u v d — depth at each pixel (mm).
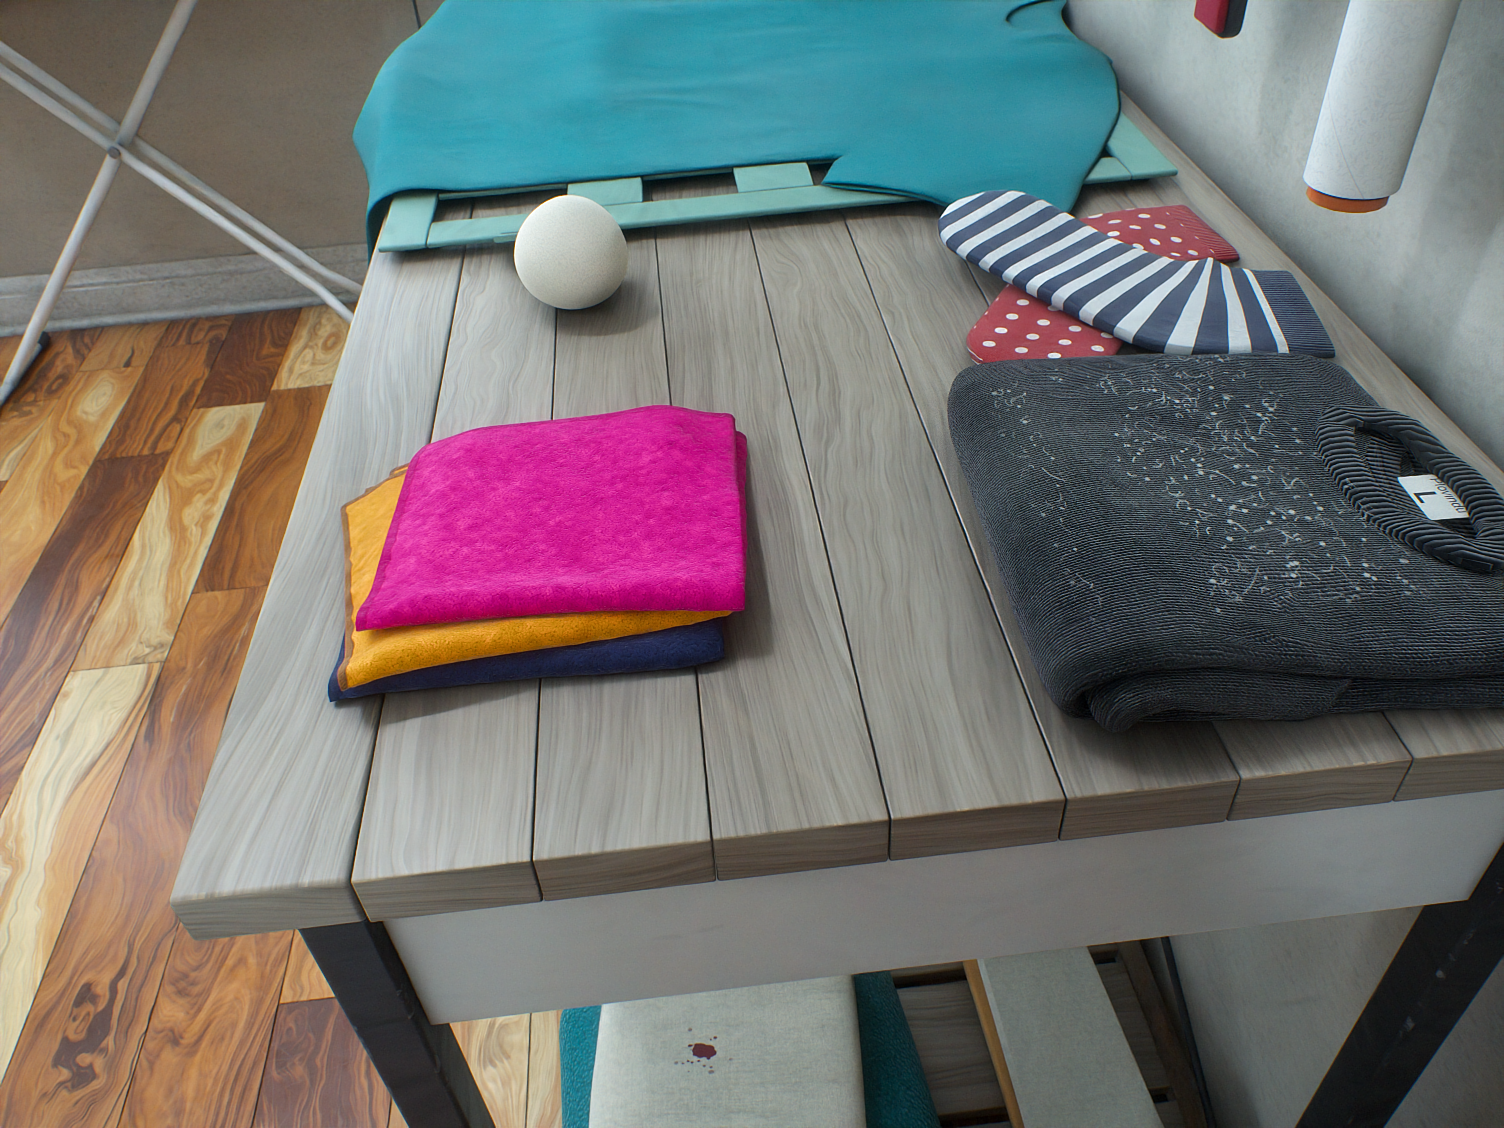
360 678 483
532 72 1055
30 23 2286
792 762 463
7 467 2264
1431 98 630
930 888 515
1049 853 507
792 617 525
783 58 1045
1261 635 444
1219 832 509
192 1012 1373
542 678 506
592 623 500
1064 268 707
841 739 470
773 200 831
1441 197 630
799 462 614
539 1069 1297
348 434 658
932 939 543
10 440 2337
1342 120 592
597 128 943
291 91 2415
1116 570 466
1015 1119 1048
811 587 539
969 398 582
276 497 2139
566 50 1089
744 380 677
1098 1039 1005
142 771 1659
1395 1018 643
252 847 446
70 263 2309
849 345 700
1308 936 865
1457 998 615
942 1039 1122
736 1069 924
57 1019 1376
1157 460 529
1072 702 448
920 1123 910
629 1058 932
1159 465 526
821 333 712
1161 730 464
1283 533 493
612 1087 915
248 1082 1305
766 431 637
